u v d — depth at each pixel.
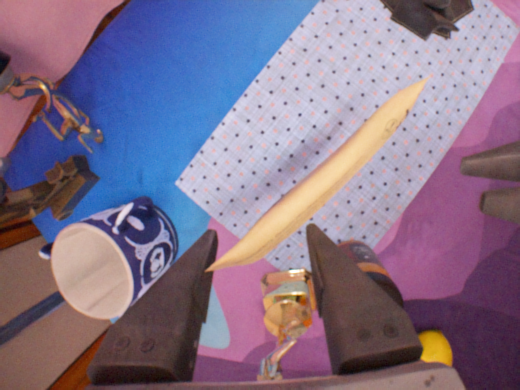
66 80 0.401
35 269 0.985
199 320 0.092
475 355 0.344
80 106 0.397
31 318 0.269
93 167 0.392
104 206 0.389
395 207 0.361
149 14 0.394
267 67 0.378
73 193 0.354
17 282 0.901
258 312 0.369
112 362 0.060
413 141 0.362
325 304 0.087
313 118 0.372
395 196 0.361
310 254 0.120
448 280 0.353
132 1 0.397
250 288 0.371
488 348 0.343
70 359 0.862
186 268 0.103
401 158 0.363
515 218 0.097
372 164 0.365
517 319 0.342
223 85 0.383
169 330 0.072
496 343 0.343
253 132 0.376
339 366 0.064
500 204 0.101
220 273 0.374
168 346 0.067
